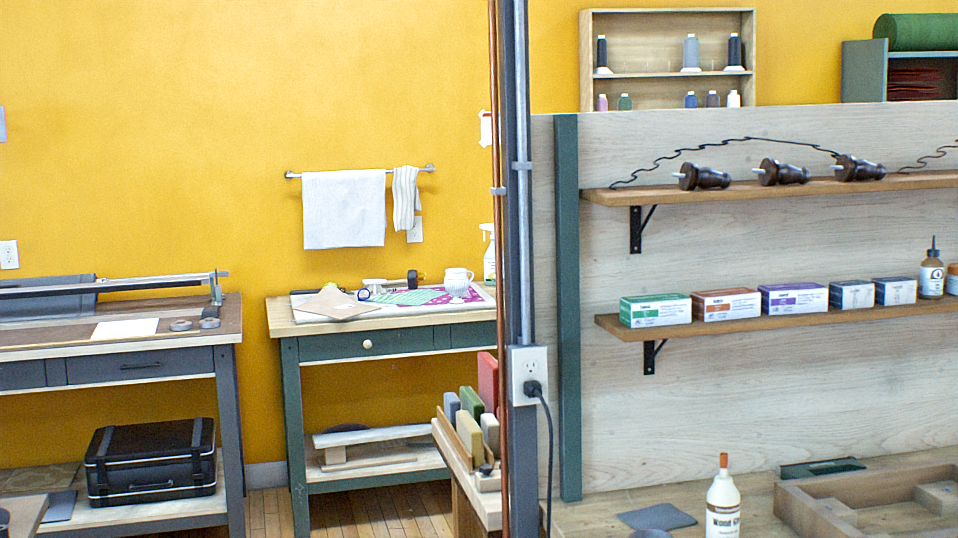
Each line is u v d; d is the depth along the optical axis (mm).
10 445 4179
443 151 4383
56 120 4006
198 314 3870
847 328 2238
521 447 2052
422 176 4381
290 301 4211
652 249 2099
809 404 2249
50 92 3983
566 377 2069
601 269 2081
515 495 2069
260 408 4394
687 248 2117
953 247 2266
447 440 2601
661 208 2088
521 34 1879
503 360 2030
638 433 2164
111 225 4123
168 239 4184
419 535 3941
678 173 1941
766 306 2051
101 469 3691
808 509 1892
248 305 4306
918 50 4583
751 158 2115
